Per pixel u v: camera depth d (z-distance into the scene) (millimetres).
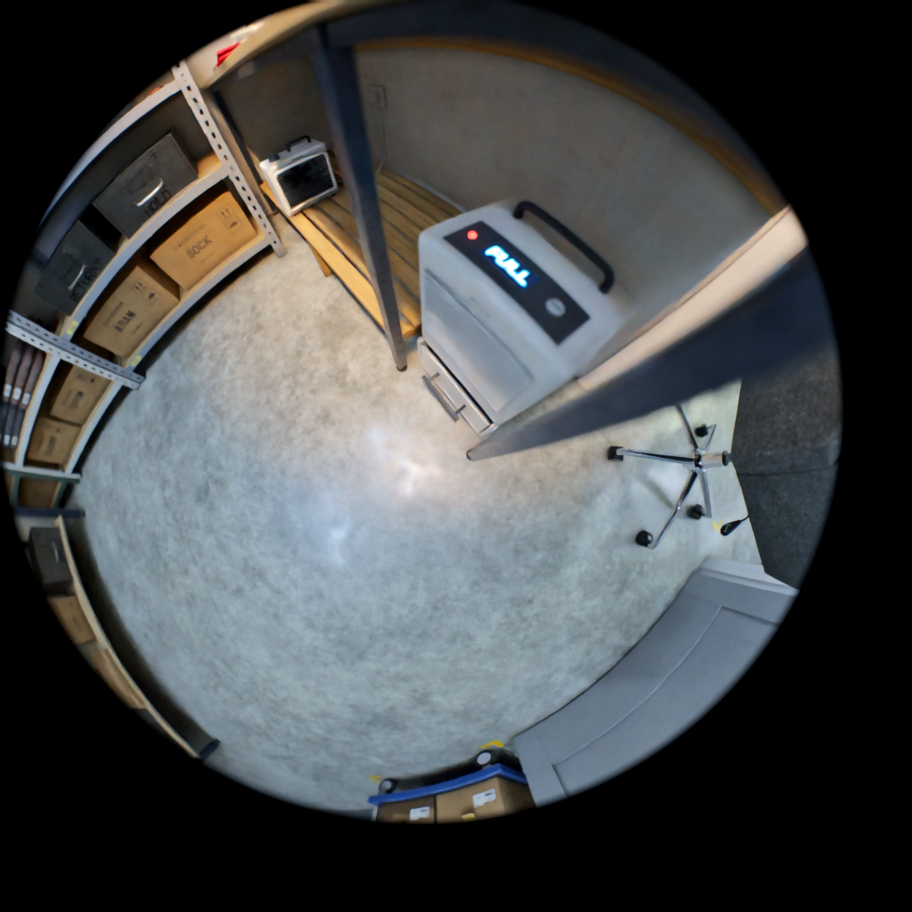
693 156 140
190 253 687
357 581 680
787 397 161
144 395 847
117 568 624
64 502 683
